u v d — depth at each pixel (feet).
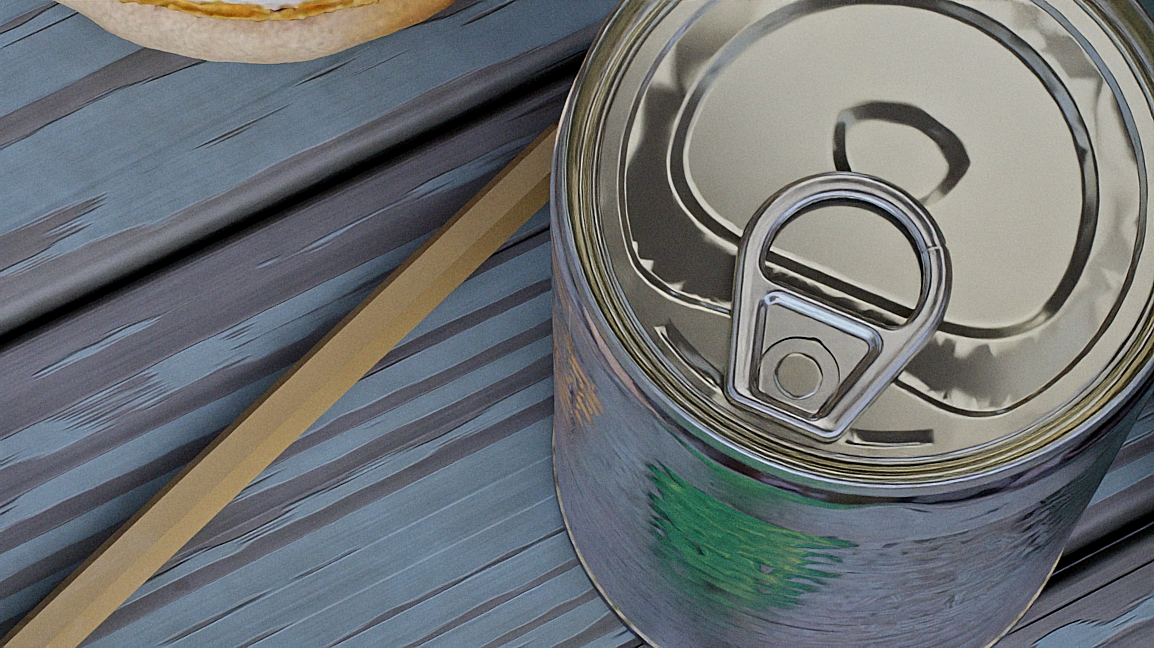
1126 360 1.158
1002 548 1.246
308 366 1.499
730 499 1.181
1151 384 1.161
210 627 1.483
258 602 1.487
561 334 1.248
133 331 1.529
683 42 1.197
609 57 1.195
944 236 1.174
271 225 1.549
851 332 1.158
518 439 1.512
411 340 1.528
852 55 1.197
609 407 1.202
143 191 1.552
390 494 1.504
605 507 1.343
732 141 1.186
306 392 1.495
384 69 1.572
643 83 1.191
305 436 1.513
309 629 1.483
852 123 1.190
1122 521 1.509
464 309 1.533
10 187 1.552
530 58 1.577
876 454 1.145
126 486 1.505
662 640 1.453
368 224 1.546
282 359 1.525
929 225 1.168
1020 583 1.359
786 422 1.146
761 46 1.198
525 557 1.494
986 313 1.164
